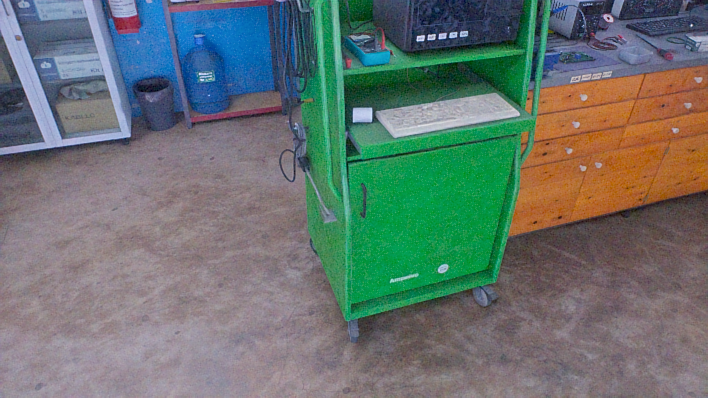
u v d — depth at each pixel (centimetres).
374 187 165.8
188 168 301.8
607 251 249.7
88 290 221.8
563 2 225.6
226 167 303.6
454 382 188.7
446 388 186.6
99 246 244.9
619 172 238.8
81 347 197.7
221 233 254.5
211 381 186.9
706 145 249.9
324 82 143.7
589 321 213.6
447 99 172.2
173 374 188.9
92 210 267.4
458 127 156.1
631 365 196.4
